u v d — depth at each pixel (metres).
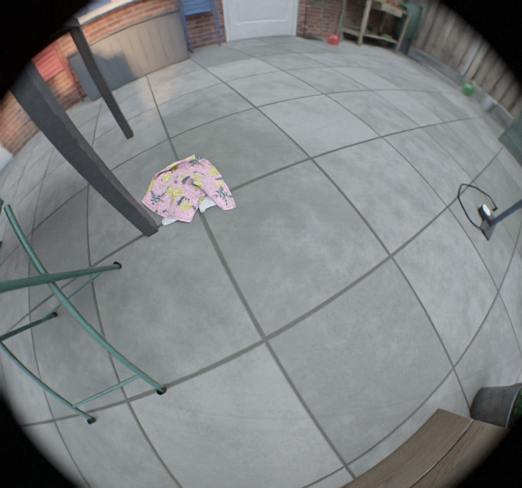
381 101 1.049
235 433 0.411
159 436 0.390
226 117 0.898
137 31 0.901
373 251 0.616
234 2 1.243
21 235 0.214
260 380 0.474
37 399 0.351
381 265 0.598
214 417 0.429
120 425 0.386
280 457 0.379
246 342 0.514
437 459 0.221
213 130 0.854
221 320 0.537
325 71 1.221
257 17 1.529
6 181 0.920
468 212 0.696
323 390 0.460
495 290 0.542
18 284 0.166
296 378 0.476
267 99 0.976
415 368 0.464
